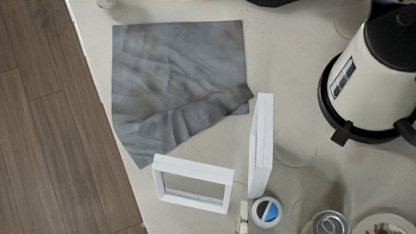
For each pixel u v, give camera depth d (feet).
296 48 3.704
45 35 7.146
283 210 3.304
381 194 3.341
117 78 3.617
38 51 7.060
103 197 6.369
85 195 6.377
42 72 6.952
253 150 3.411
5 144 6.602
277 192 3.344
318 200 3.327
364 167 3.402
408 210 3.305
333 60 3.591
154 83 3.603
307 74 3.634
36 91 6.856
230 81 3.609
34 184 6.424
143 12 3.805
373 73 2.965
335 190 3.349
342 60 3.234
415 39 2.885
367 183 3.365
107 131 6.664
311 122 3.510
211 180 2.798
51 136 6.640
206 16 3.794
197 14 3.800
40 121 6.710
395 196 3.336
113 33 3.740
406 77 2.902
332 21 3.781
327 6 3.825
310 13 3.804
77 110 6.764
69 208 6.322
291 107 3.548
